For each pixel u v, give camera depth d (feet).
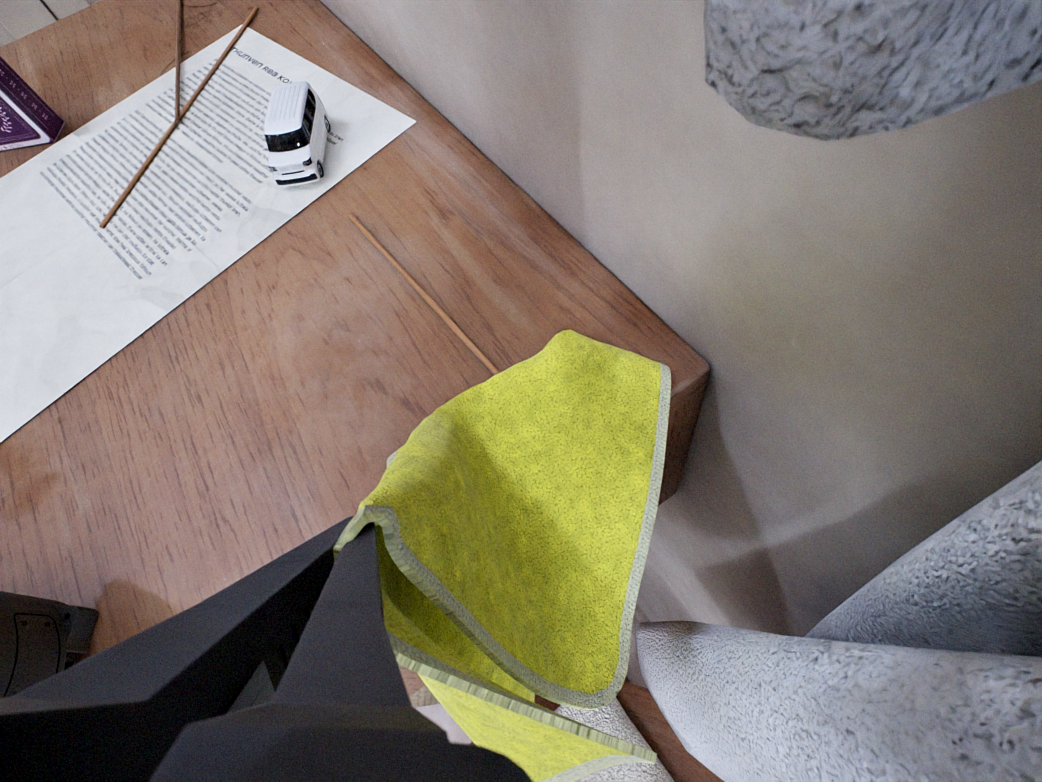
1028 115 0.326
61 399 0.951
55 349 1.003
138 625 0.750
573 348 0.772
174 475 0.852
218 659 0.256
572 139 0.785
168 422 0.899
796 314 0.600
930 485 0.577
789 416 0.726
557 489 0.735
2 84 1.205
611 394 0.761
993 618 0.361
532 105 0.827
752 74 0.190
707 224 0.639
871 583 0.537
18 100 1.237
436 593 0.442
